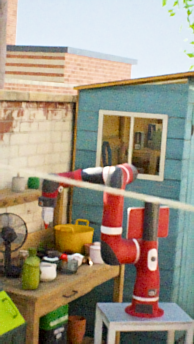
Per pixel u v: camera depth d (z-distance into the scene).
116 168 3.569
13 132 4.293
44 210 3.769
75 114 5.026
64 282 3.843
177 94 4.618
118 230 3.582
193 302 5.241
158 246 4.757
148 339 4.842
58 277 3.938
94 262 4.324
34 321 3.579
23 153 4.421
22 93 4.266
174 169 4.667
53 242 4.785
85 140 4.934
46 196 3.755
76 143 4.967
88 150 4.948
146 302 3.626
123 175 3.568
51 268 3.836
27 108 4.414
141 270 3.650
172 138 4.666
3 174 4.236
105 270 4.388
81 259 4.175
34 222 4.649
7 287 3.669
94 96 4.878
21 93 4.255
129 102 4.769
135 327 3.534
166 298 4.760
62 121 4.854
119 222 3.579
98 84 4.803
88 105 4.904
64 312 4.308
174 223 4.696
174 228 4.699
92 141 4.910
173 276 4.729
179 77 4.651
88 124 4.914
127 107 4.779
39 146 4.597
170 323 3.571
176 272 4.778
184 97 4.599
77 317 4.672
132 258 3.640
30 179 4.260
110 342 3.513
